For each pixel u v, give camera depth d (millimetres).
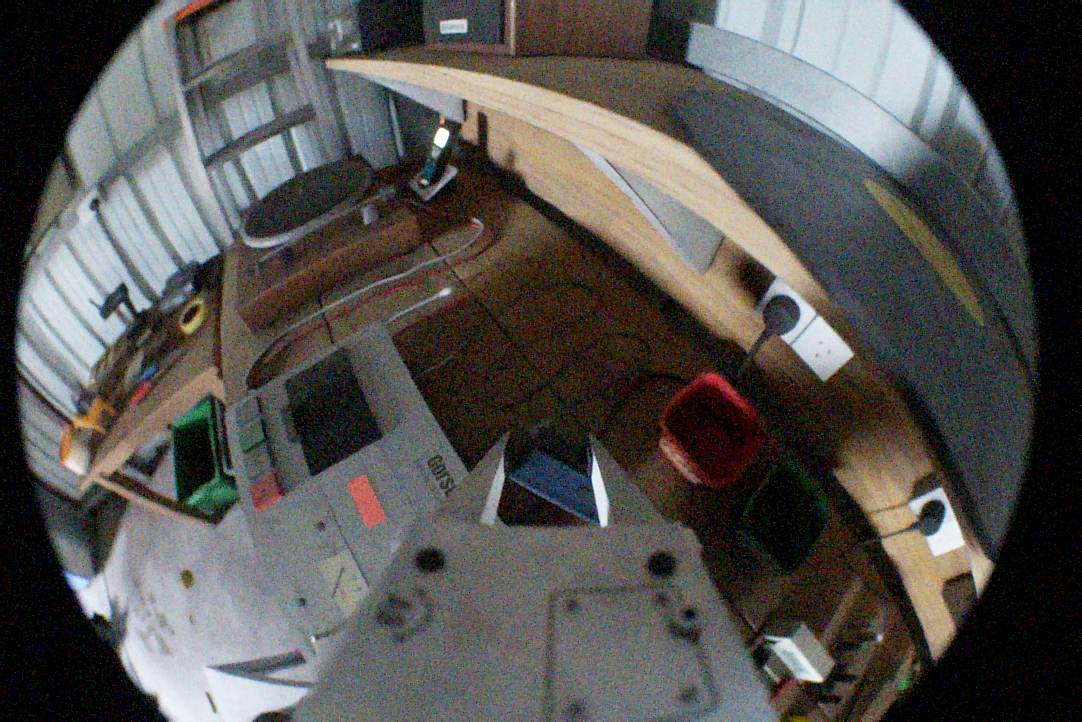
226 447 937
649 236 452
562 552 65
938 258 67
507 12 143
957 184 78
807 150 97
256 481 253
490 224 606
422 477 272
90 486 643
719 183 77
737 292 370
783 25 171
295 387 321
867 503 270
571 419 398
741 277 354
